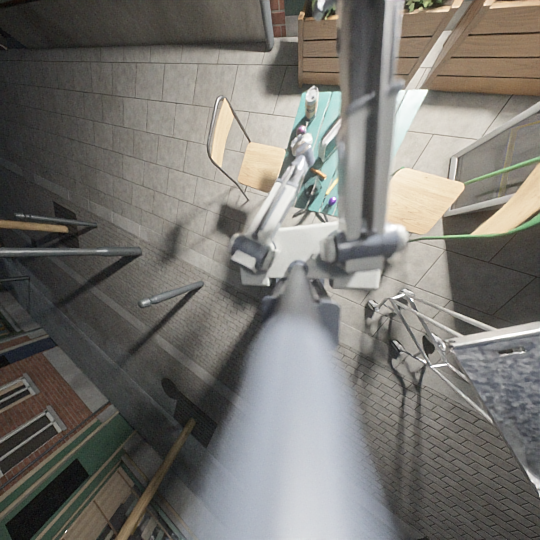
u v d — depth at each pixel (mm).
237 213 1744
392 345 1402
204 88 1581
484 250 1067
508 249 1024
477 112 953
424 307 1267
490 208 923
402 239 304
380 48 203
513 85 841
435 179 792
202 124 1675
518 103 890
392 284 1318
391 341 1393
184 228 2105
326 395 53
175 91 1715
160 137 1931
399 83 223
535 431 539
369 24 216
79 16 1691
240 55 1389
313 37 950
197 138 1735
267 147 1073
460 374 995
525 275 1020
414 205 845
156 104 1848
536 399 521
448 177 1059
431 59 978
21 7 1853
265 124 1432
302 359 66
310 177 793
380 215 297
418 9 731
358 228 318
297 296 166
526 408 536
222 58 1453
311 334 89
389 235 302
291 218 1525
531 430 543
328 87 1201
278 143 1424
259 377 60
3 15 2079
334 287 526
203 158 1760
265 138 1459
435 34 771
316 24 892
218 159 974
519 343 508
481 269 1093
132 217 2492
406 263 1250
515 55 747
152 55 1729
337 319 340
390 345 1427
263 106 1406
